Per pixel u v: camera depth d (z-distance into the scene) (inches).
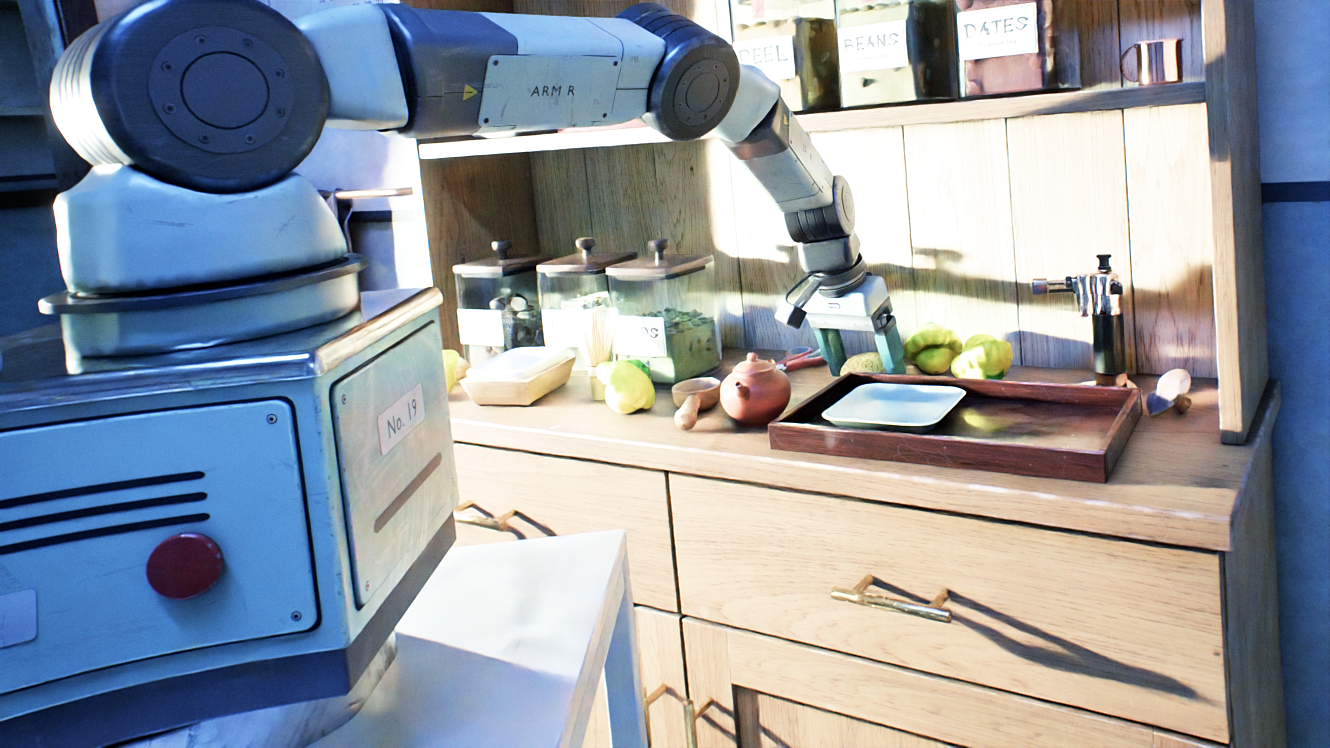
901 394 43.82
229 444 20.03
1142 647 32.87
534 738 22.17
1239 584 34.50
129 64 20.71
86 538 19.99
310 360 20.04
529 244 64.52
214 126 21.75
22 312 135.51
